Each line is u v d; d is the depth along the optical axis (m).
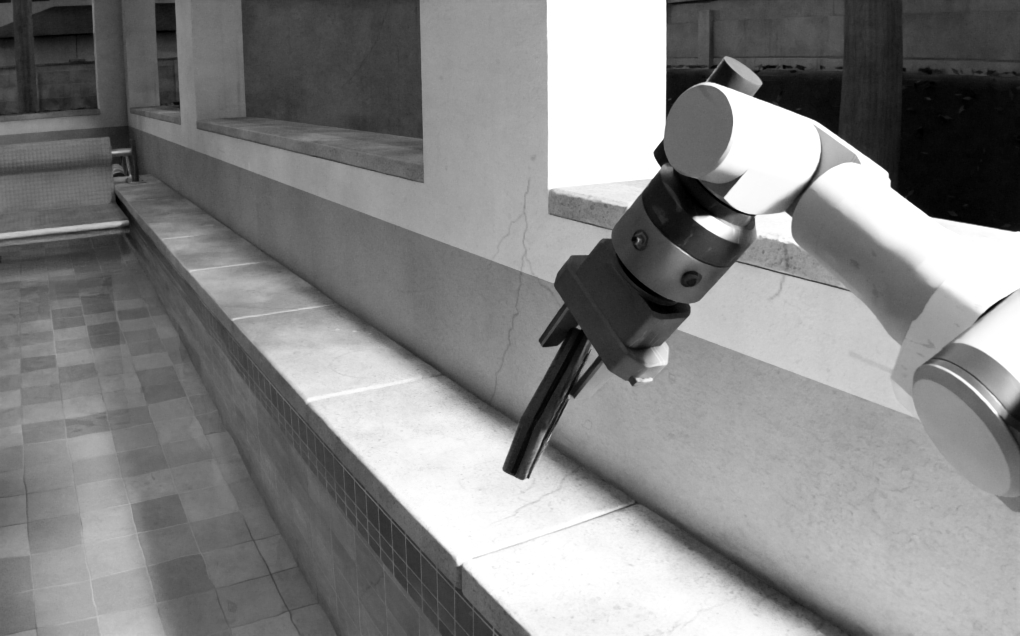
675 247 0.567
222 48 3.433
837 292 0.737
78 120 5.745
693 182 0.561
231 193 2.960
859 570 0.728
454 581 0.930
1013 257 0.380
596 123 1.176
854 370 0.726
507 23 1.202
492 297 1.334
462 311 1.433
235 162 2.853
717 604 0.803
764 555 0.845
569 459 1.156
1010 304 0.345
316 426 1.357
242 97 3.509
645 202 0.586
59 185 4.262
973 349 0.335
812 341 0.769
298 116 6.420
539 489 1.073
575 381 0.680
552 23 1.114
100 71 5.758
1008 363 0.319
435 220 1.489
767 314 0.820
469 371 1.434
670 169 0.584
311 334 1.755
